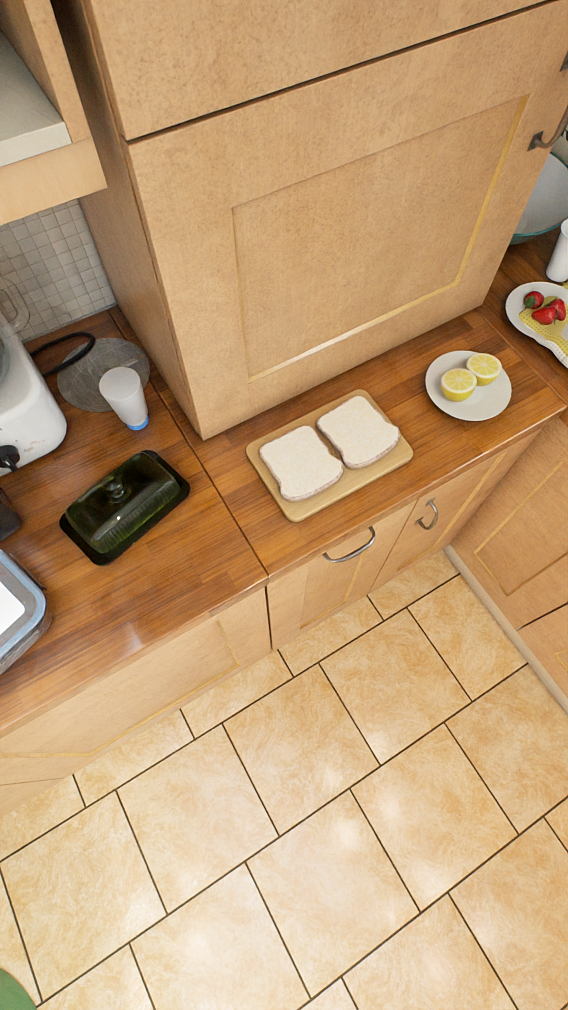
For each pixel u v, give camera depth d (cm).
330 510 85.9
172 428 91.8
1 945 134.7
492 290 106.1
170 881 140.7
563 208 107.0
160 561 81.9
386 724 157.3
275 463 86.2
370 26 49.2
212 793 149.3
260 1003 130.7
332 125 55.3
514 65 61.6
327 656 165.3
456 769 152.6
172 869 141.8
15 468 82.1
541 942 136.5
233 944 135.4
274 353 82.4
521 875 142.3
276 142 53.5
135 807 147.6
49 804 147.6
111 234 72.8
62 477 87.6
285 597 105.1
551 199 110.8
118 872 141.4
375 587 154.7
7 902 138.4
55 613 78.4
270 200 59.6
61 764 119.9
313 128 54.5
